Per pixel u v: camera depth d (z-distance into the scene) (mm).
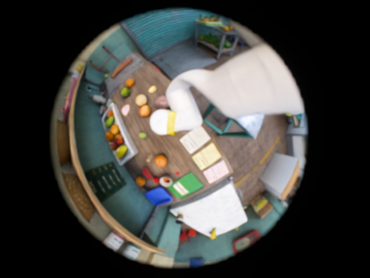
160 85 474
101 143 448
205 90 95
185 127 215
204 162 455
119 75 536
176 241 280
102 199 225
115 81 546
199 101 1239
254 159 1110
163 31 598
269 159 1020
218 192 445
